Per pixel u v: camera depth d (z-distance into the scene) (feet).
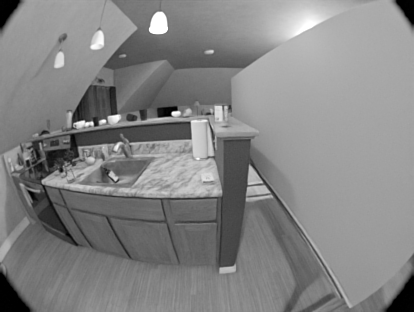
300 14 4.005
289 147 1.932
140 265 3.348
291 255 3.463
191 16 5.451
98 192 2.341
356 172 0.790
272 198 6.582
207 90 21.985
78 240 2.997
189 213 2.530
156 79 15.775
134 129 4.055
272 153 2.502
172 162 3.615
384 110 0.464
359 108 0.716
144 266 3.340
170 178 2.839
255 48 10.053
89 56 4.679
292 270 2.923
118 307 1.752
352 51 0.604
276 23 5.526
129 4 3.439
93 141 4.084
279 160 2.248
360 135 0.743
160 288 2.693
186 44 9.413
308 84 1.345
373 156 0.611
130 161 3.808
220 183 2.627
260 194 7.002
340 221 0.895
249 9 4.631
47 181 2.283
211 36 8.150
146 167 3.318
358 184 0.755
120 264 3.207
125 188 2.436
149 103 22.453
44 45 1.809
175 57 12.463
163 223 2.623
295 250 3.606
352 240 0.677
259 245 4.131
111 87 12.020
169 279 3.024
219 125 2.514
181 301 2.370
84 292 1.715
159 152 4.242
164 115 24.841
